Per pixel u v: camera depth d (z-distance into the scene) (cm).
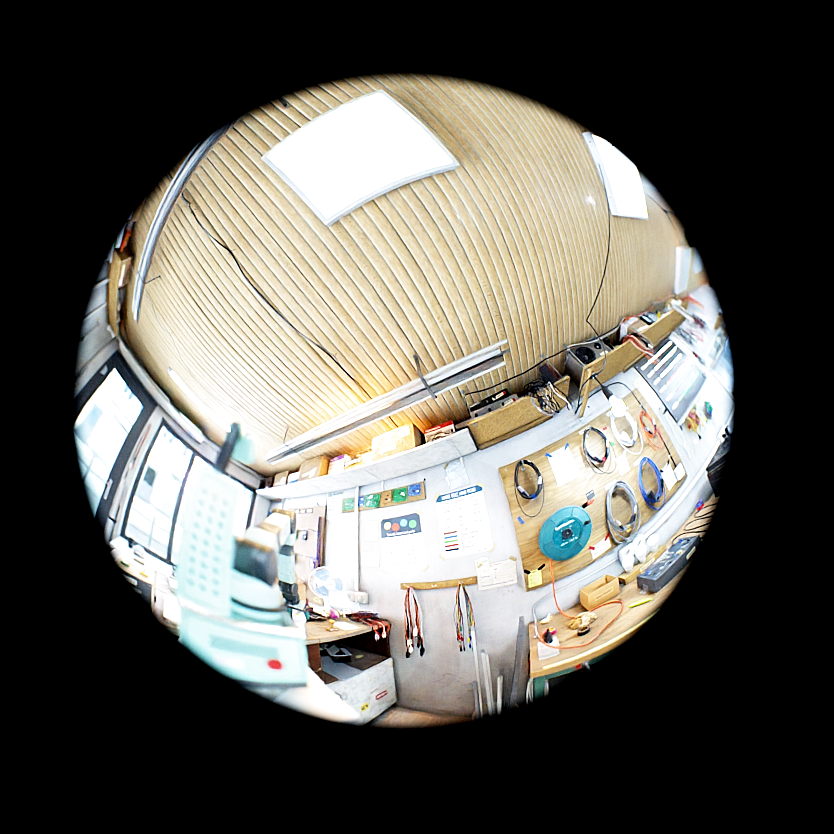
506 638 31.6
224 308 69.7
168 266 31.3
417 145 25.1
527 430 111.9
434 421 142.3
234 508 23.7
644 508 30.8
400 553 100.5
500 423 106.9
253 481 189.1
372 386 117.7
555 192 32.0
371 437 151.4
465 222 56.6
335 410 129.0
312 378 109.6
